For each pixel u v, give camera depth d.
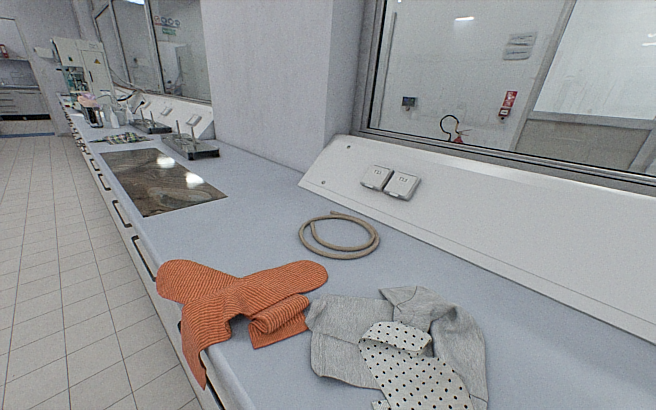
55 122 5.456
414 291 0.499
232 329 0.408
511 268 0.559
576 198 0.565
